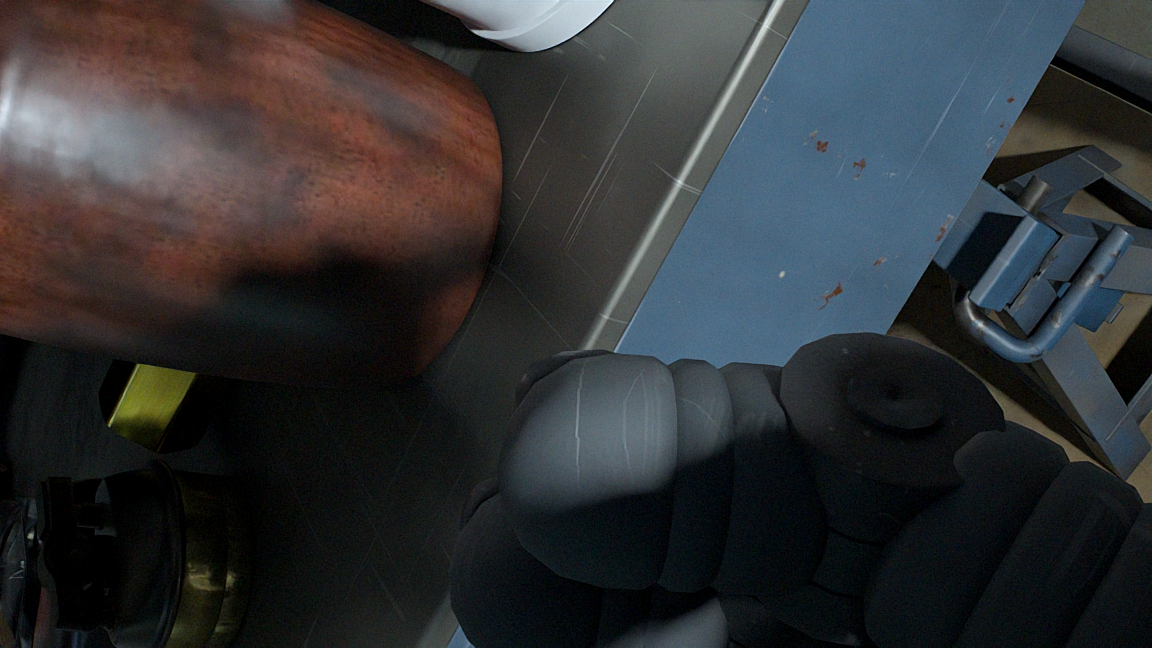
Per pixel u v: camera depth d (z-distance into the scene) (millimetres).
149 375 271
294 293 181
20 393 504
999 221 552
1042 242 532
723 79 170
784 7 166
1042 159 792
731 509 58
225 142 164
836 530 58
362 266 186
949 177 255
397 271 191
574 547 58
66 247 154
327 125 177
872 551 58
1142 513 55
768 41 168
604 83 193
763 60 170
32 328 167
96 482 329
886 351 65
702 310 231
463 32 234
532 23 199
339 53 185
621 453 57
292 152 172
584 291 186
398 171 187
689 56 177
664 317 226
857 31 212
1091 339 737
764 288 239
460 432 205
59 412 436
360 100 184
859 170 235
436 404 213
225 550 259
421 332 203
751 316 242
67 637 294
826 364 63
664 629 71
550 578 70
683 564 58
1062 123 784
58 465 423
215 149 163
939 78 233
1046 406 753
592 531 57
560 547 58
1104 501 55
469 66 229
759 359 252
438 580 202
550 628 70
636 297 183
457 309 205
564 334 188
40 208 149
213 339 181
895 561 56
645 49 186
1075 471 57
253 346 186
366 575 222
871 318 269
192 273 168
